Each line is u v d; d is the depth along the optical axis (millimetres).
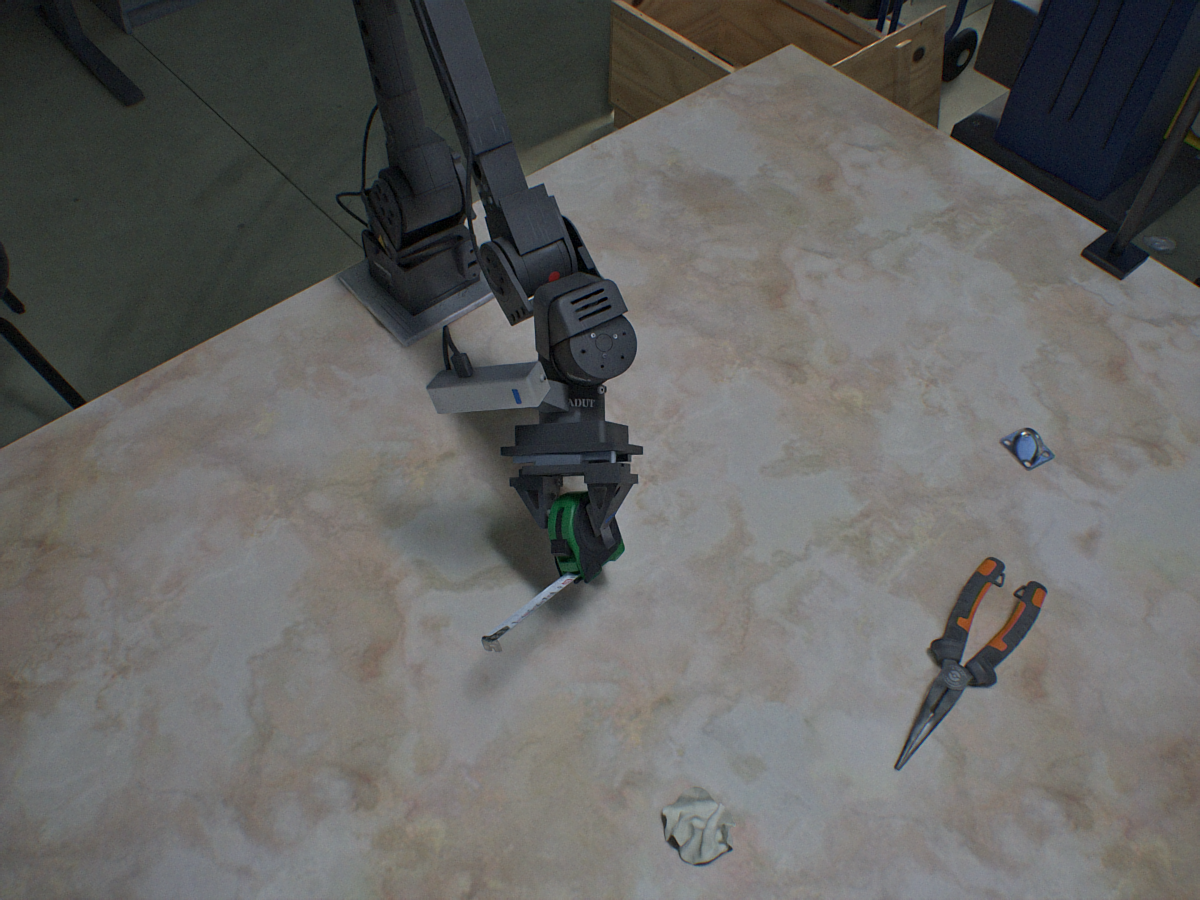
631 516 1030
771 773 874
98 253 2534
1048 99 2578
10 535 1004
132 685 911
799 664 936
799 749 887
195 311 2417
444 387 776
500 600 971
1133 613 972
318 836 835
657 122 1426
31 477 1046
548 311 820
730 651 943
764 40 2829
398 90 992
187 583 975
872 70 2450
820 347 1174
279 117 2881
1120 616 970
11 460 1059
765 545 1012
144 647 934
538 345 858
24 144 2798
